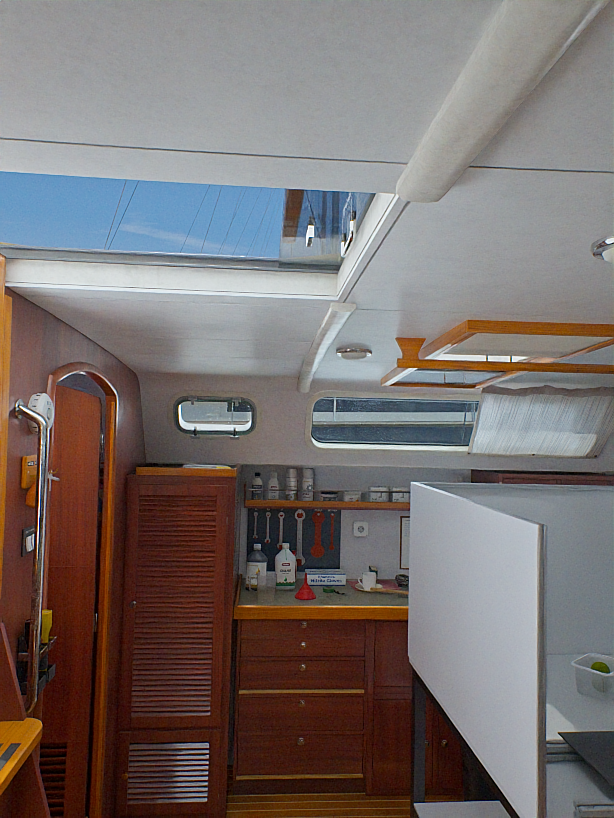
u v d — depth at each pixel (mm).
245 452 3098
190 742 2885
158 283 1402
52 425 1677
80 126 621
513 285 1264
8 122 619
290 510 3469
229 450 3088
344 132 615
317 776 2894
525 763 1519
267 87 534
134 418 2790
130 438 2717
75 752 2337
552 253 1034
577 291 1307
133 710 2633
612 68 497
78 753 2337
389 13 432
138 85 538
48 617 1603
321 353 2115
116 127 620
